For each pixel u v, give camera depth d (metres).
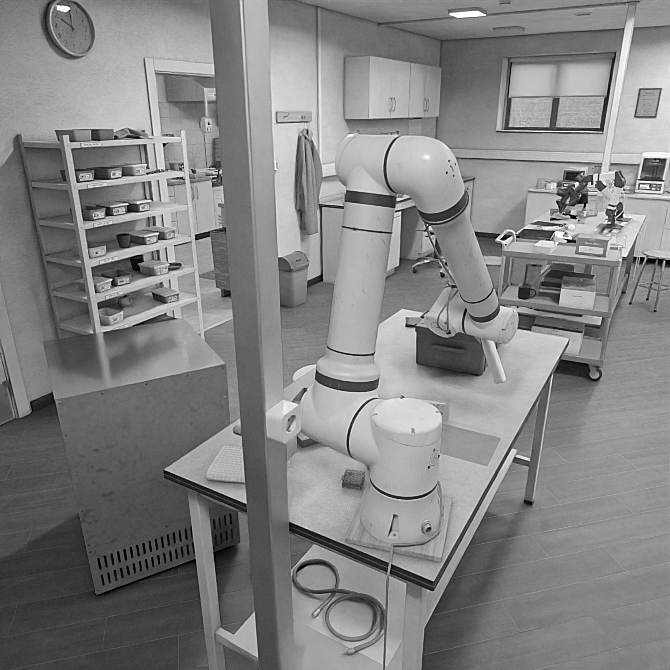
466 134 8.237
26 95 3.220
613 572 2.345
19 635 2.072
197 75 4.293
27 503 2.771
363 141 1.232
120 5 3.620
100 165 3.711
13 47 3.112
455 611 2.165
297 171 5.616
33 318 3.509
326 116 5.875
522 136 7.862
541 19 6.201
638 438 3.302
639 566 2.376
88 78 3.525
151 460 2.145
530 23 6.483
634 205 6.879
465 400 1.950
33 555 2.446
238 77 0.951
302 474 1.555
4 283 3.313
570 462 3.079
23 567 2.382
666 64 6.792
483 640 2.046
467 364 2.129
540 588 2.268
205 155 9.142
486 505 2.354
